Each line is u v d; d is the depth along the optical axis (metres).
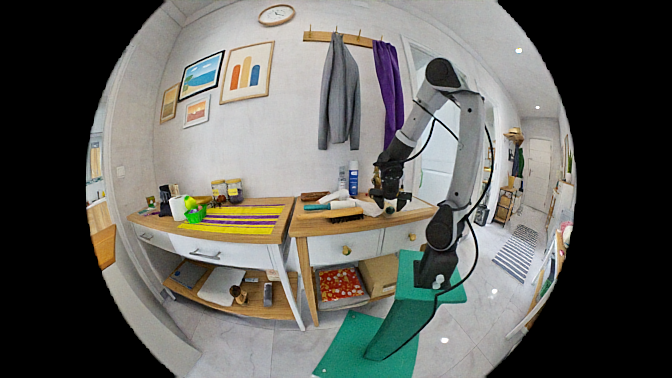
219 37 0.462
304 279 0.489
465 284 0.662
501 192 1.339
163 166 0.598
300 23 0.558
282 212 0.567
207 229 0.372
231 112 0.648
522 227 0.841
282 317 0.519
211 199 0.677
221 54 0.513
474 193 1.108
